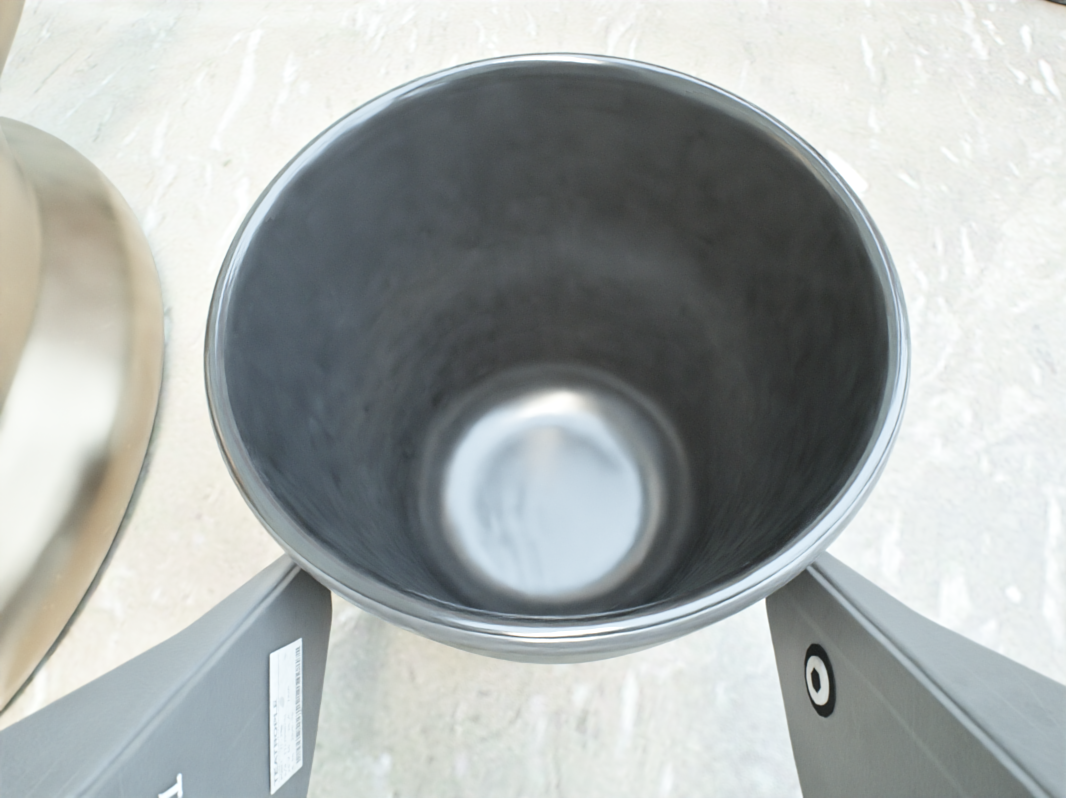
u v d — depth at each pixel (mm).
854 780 71
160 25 254
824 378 97
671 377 147
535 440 162
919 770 59
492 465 160
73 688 148
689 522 145
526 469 159
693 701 141
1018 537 152
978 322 178
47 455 146
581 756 138
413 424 149
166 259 201
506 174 121
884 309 84
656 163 115
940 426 165
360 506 116
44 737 54
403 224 120
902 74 222
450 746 140
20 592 138
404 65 233
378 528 120
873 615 70
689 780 135
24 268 153
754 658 144
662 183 117
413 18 245
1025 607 145
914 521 155
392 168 111
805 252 101
